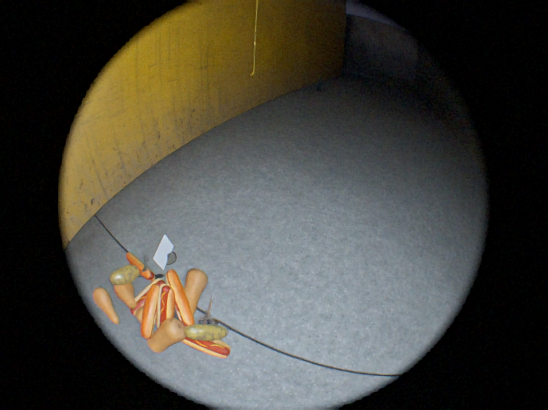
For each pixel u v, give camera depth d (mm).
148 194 781
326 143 1195
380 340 397
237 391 302
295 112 1614
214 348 364
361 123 1573
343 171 974
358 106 2045
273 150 1086
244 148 1090
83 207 593
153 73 710
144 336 314
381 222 727
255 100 1653
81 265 464
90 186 614
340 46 3951
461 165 1292
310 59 2464
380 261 595
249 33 1169
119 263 520
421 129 1828
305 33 1988
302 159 1031
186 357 353
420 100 4350
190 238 634
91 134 541
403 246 639
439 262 572
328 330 437
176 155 1025
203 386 298
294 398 292
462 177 1111
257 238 654
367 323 442
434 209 800
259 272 564
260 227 689
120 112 646
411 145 1370
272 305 490
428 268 559
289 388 316
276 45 1564
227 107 1357
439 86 2726
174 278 422
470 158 1543
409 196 862
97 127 559
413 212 777
